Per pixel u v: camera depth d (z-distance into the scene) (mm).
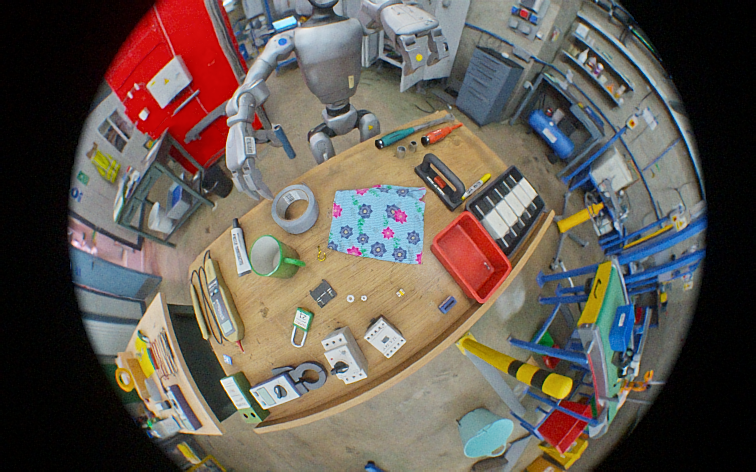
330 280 366
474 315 313
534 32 625
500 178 442
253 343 295
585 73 695
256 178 263
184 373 170
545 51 775
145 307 665
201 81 625
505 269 339
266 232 395
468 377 894
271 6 1958
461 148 517
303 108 1735
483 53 1024
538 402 708
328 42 307
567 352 466
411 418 772
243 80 944
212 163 1327
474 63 1181
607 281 381
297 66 2307
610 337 255
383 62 2191
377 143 493
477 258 392
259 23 2172
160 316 216
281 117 1683
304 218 361
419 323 343
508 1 520
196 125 880
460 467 479
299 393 239
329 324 333
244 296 334
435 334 334
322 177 455
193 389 158
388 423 752
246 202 1282
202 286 323
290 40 263
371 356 313
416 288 369
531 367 403
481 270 382
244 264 354
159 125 519
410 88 1942
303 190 387
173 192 956
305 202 427
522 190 417
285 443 552
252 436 498
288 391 234
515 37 835
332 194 438
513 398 761
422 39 1131
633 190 763
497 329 1021
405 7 142
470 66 1242
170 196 918
